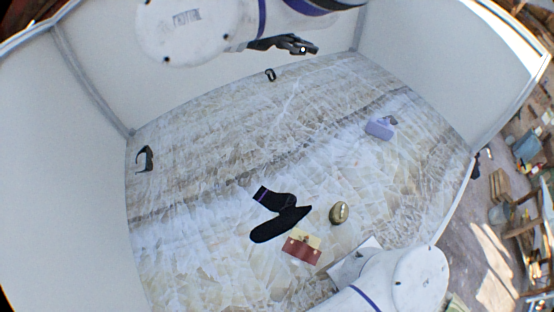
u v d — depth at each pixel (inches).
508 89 12.58
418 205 21.87
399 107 34.28
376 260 12.63
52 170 7.76
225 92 37.19
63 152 10.37
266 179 25.38
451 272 32.20
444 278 7.15
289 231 21.24
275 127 30.81
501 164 53.21
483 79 18.10
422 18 24.35
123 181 24.42
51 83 7.54
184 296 15.68
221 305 15.58
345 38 45.16
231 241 20.47
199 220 21.89
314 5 4.56
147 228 20.56
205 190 24.43
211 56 5.36
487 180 49.20
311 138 29.34
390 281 8.51
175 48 4.42
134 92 26.16
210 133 30.50
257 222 21.94
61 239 6.14
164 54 4.34
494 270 24.12
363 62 45.67
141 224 20.79
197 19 4.13
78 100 14.75
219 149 28.47
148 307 13.25
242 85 38.39
